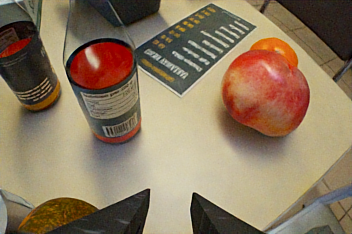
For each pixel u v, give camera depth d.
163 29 0.326
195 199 0.095
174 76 0.276
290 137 0.249
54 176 0.197
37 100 0.211
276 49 0.258
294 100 0.188
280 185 0.217
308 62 0.328
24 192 0.183
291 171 0.226
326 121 0.268
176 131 0.239
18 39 0.195
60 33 0.306
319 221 0.763
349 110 0.285
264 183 0.217
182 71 0.282
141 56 0.289
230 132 0.245
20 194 0.182
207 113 0.255
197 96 0.266
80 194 0.192
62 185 0.194
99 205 0.190
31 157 0.203
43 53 0.191
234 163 0.226
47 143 0.214
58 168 0.202
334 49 0.561
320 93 0.294
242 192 0.210
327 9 0.537
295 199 0.210
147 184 0.206
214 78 0.284
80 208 0.125
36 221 0.105
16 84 0.182
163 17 0.344
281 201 0.208
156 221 0.189
